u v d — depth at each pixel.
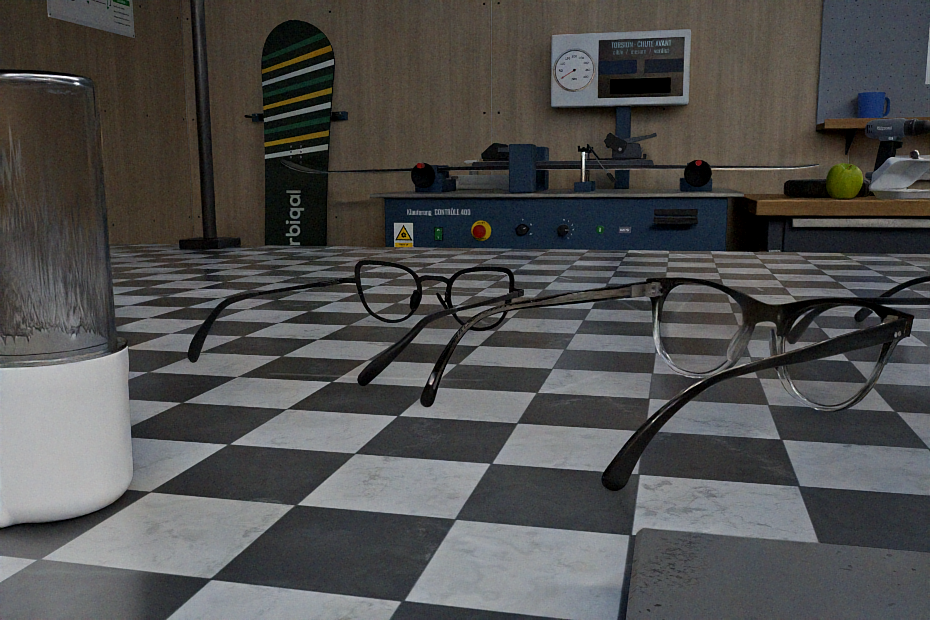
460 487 0.273
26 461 0.238
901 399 0.373
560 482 0.277
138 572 0.217
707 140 3.007
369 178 3.295
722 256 0.999
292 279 0.814
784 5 2.887
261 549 0.229
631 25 3.002
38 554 0.227
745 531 0.238
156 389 0.401
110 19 2.925
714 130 2.997
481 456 0.303
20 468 0.238
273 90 3.293
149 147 3.175
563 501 0.261
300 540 0.235
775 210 2.335
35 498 0.240
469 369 0.437
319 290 0.736
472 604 0.199
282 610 0.197
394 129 3.244
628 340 0.508
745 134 2.977
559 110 3.101
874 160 2.902
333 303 0.662
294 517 0.250
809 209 2.316
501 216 2.561
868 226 2.315
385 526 0.243
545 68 3.088
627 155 2.668
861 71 2.855
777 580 0.173
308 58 3.258
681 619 0.158
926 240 2.320
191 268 0.916
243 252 1.098
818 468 0.288
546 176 2.889
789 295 0.685
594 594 0.203
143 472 0.289
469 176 3.051
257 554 0.226
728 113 2.979
